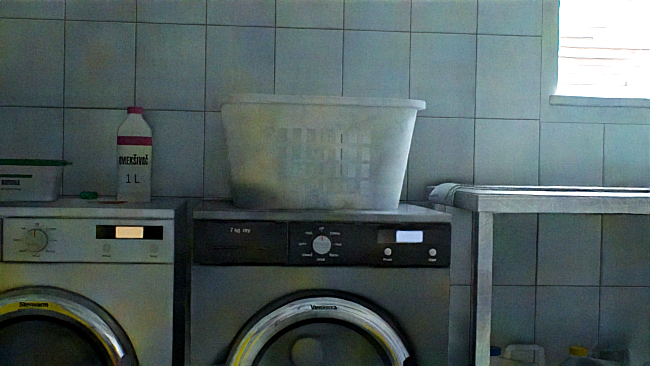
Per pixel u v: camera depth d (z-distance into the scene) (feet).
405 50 9.028
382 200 7.489
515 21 9.127
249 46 8.880
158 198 8.831
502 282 9.178
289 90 8.927
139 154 7.971
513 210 7.158
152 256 6.949
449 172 9.099
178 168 8.842
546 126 9.183
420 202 9.078
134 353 6.982
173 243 6.972
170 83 8.816
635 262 9.306
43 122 8.710
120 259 6.928
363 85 8.996
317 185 7.375
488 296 7.263
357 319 6.905
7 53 8.663
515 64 9.138
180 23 8.819
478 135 9.119
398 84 9.029
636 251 9.304
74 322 6.779
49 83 8.707
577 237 9.241
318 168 7.352
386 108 7.349
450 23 9.065
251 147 7.270
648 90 9.886
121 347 6.828
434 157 9.081
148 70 8.793
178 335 7.749
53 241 6.877
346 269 7.043
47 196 7.669
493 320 9.178
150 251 6.948
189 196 8.862
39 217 6.927
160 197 8.838
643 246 9.310
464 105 9.098
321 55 8.949
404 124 7.438
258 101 7.134
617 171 9.265
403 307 7.092
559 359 9.253
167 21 8.799
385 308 7.079
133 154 7.960
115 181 8.788
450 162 9.098
